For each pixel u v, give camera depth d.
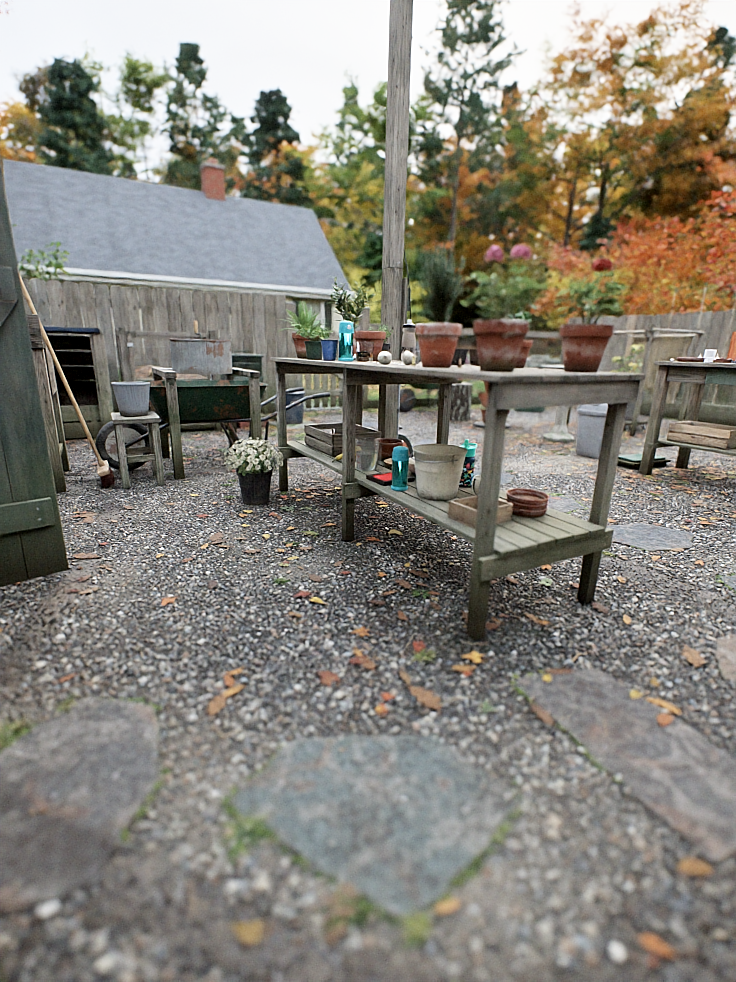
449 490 1.869
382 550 2.178
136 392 2.943
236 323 6.067
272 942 0.731
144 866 0.834
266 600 1.724
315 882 0.812
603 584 1.898
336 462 2.481
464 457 1.864
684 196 34.139
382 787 0.987
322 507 2.750
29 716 1.158
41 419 1.686
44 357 2.705
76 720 1.144
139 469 3.475
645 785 1.005
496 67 30.475
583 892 0.810
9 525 1.676
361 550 2.166
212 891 0.799
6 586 1.784
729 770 1.046
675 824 0.923
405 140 2.573
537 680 1.320
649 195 35.612
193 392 3.259
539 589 1.838
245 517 2.540
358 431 2.918
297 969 0.699
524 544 1.469
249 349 6.225
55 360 2.821
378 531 2.394
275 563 2.020
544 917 0.769
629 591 1.843
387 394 2.922
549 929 0.753
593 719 1.183
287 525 2.452
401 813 0.932
